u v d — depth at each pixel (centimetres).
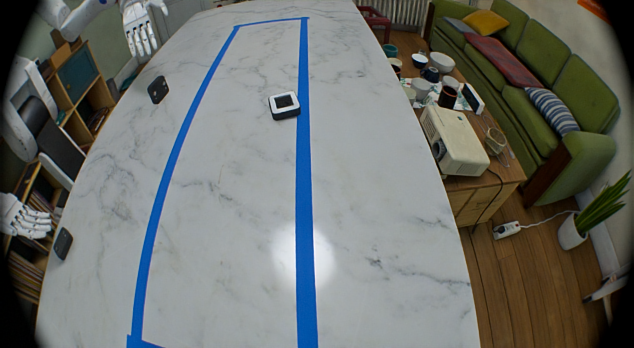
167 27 229.8
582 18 69.7
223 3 209.1
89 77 121.6
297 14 76.3
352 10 79.0
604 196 58.5
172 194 33.3
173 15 219.0
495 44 140.6
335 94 45.9
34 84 30.1
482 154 67.4
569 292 73.0
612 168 70.5
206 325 22.7
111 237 28.3
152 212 31.4
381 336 22.3
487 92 134.1
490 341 71.9
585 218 74.1
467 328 21.4
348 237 29.5
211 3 205.9
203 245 28.8
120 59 198.2
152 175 35.5
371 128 40.4
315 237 29.6
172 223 30.4
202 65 56.7
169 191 33.6
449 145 66.1
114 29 173.2
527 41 125.5
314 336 22.7
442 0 169.3
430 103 96.1
